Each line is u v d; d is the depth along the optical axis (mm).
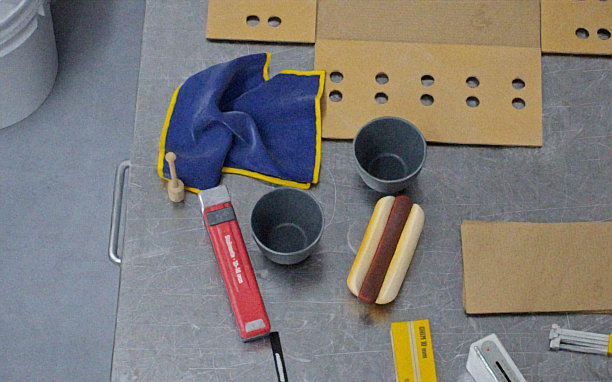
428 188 2219
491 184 2222
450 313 2148
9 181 3172
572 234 2184
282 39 2299
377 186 2168
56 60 3243
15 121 3215
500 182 2223
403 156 2225
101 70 3269
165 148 2222
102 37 3299
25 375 3018
